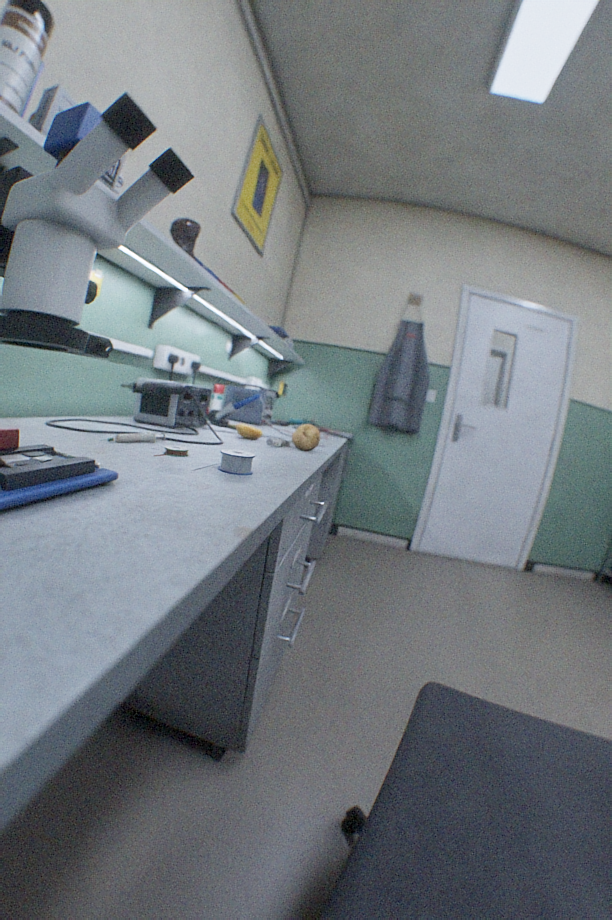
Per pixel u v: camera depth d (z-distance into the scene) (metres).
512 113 1.006
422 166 1.599
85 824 0.391
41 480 0.225
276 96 1.140
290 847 0.445
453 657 1.190
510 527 2.229
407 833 0.218
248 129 1.085
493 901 0.148
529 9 0.535
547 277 1.919
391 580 1.868
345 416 2.364
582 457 2.048
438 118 1.184
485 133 1.187
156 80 0.566
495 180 1.520
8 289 0.185
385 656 1.174
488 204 1.775
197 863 0.382
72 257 0.206
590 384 1.964
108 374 0.851
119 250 0.654
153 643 0.132
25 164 0.307
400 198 2.001
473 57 0.795
